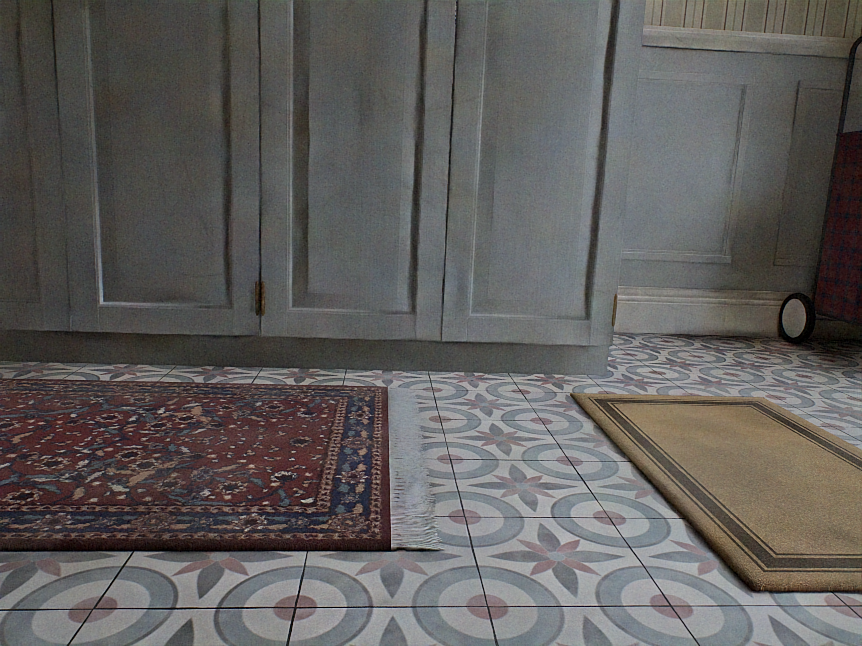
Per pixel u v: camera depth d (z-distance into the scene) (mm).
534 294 1597
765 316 2287
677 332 2274
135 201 1489
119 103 1449
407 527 863
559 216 1566
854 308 1971
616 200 1568
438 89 1491
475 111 1506
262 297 1541
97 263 1509
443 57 1479
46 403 1257
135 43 1429
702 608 719
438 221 1546
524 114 1516
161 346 1579
